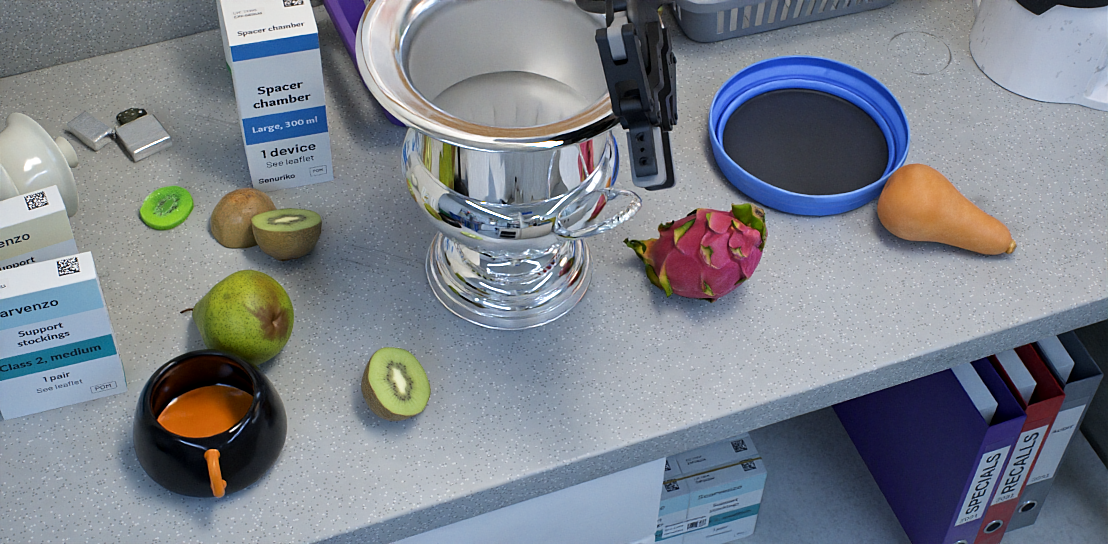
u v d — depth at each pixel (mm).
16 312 1234
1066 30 1530
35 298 1229
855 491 2149
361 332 1386
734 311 1410
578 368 1368
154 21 1584
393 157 1515
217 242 1445
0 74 1564
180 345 1373
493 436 1323
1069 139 1551
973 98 1583
